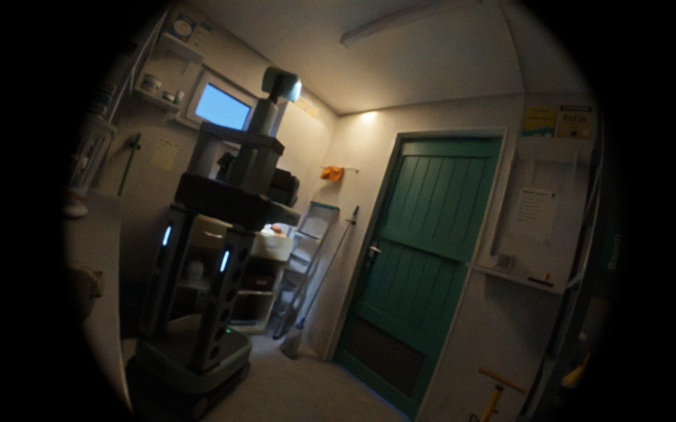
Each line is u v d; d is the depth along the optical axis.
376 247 2.082
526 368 1.144
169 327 1.271
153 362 1.016
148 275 1.743
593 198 0.794
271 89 1.333
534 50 1.122
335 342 2.067
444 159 1.860
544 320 1.150
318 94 2.422
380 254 2.038
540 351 1.124
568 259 1.142
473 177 1.681
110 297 0.248
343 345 2.046
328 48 1.709
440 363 1.437
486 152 1.639
